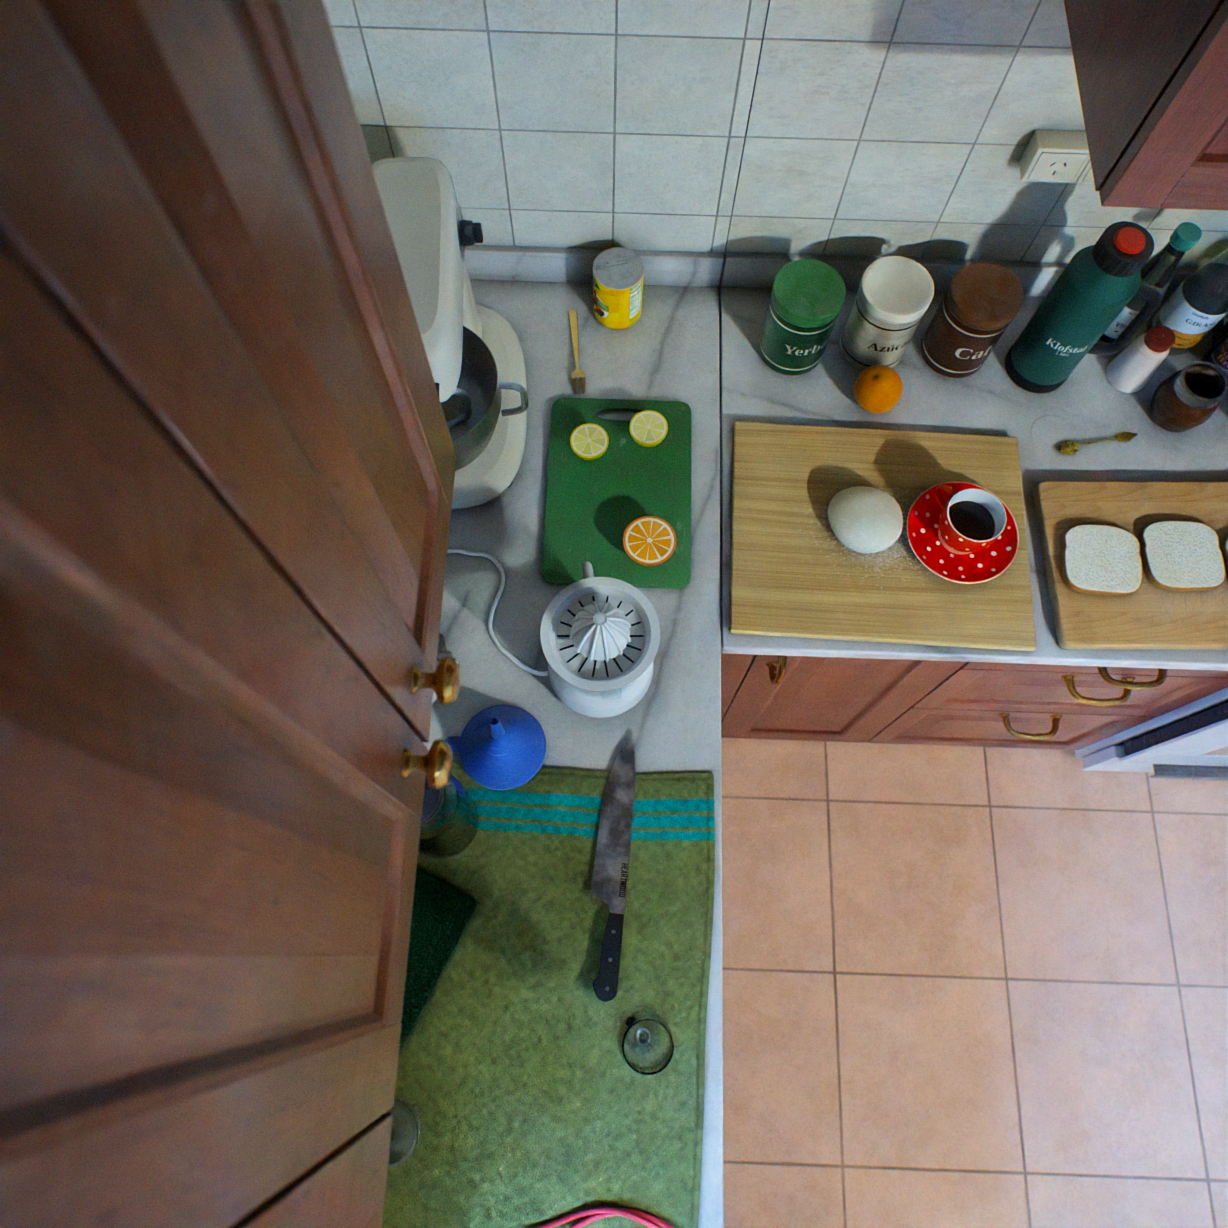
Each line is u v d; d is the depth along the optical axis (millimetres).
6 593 244
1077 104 1246
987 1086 2009
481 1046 1205
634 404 1506
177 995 341
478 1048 1205
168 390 309
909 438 1481
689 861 1281
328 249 489
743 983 2073
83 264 258
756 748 2242
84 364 260
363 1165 608
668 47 1187
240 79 361
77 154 254
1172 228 1447
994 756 2239
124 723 298
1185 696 1694
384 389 620
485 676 1369
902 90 1235
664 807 1305
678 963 1239
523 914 1258
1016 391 1528
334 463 512
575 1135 1173
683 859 1282
